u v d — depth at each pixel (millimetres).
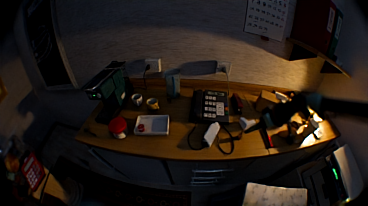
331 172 266
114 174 1056
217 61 698
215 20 549
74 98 969
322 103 135
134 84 822
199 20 555
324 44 281
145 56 708
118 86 576
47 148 1008
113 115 547
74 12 409
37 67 605
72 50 611
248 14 493
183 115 614
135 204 837
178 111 635
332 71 487
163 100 703
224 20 543
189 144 479
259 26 530
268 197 329
